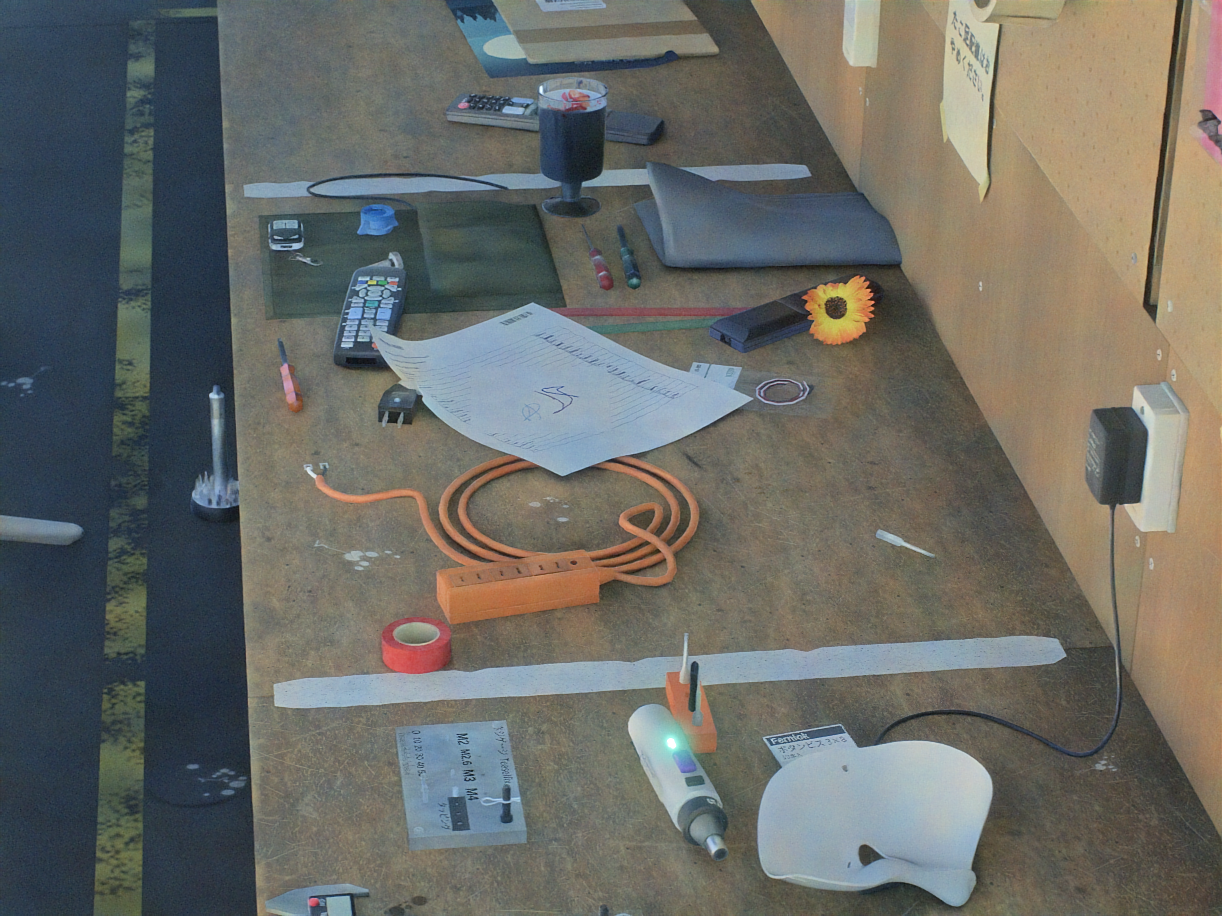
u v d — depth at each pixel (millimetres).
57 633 3509
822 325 2502
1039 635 2066
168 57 5376
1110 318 2025
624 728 1947
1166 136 1901
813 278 2628
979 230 2368
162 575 3641
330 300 2564
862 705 1978
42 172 4852
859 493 2256
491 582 2069
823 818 1826
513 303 2565
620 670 2012
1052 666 2028
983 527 2209
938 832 1829
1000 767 1912
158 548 3703
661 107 3020
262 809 1853
